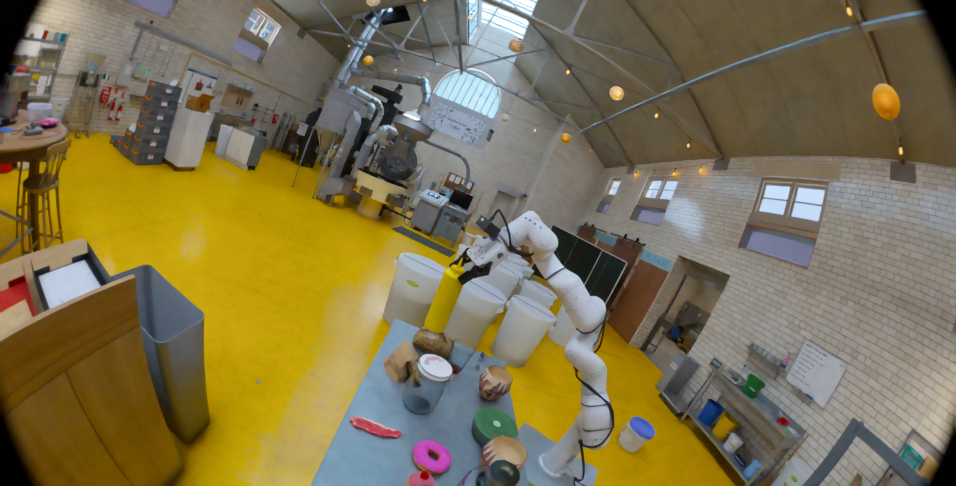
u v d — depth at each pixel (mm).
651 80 5255
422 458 580
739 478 1820
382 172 6872
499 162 12370
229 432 887
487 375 956
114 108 2094
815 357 1737
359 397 720
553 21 6663
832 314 1678
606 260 7315
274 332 1761
